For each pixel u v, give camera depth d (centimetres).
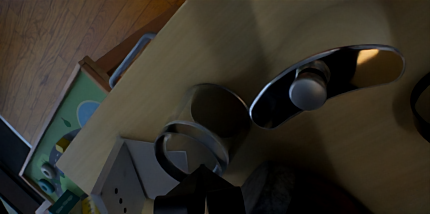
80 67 76.8
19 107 204.2
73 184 120.7
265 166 29.6
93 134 43.9
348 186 31.5
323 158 30.8
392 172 28.3
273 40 25.8
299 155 31.8
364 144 27.9
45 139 109.2
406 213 30.4
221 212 17.5
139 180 44.8
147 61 32.4
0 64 184.6
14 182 285.3
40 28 150.9
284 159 32.9
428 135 17.3
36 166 126.4
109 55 85.6
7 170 283.7
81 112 90.5
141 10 122.4
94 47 143.9
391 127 25.8
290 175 27.3
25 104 198.4
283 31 25.0
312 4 22.8
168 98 34.3
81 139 46.0
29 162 127.4
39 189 138.7
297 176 27.6
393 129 25.8
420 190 28.1
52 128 102.6
